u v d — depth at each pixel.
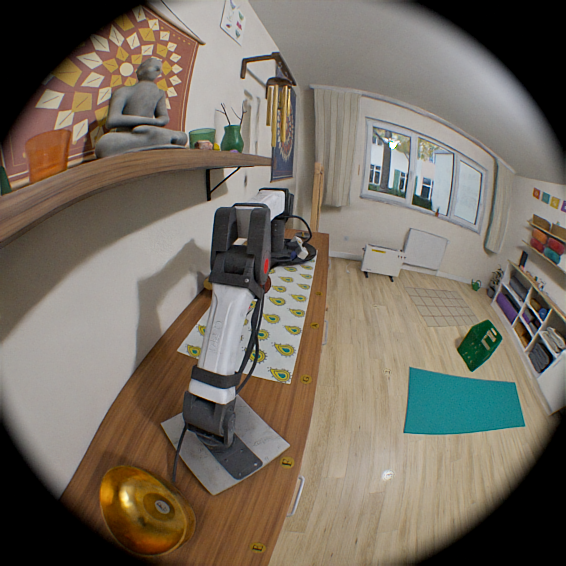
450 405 0.911
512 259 1.617
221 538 0.092
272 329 0.620
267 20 0.321
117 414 0.294
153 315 0.522
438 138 1.607
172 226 0.552
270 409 0.397
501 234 1.671
